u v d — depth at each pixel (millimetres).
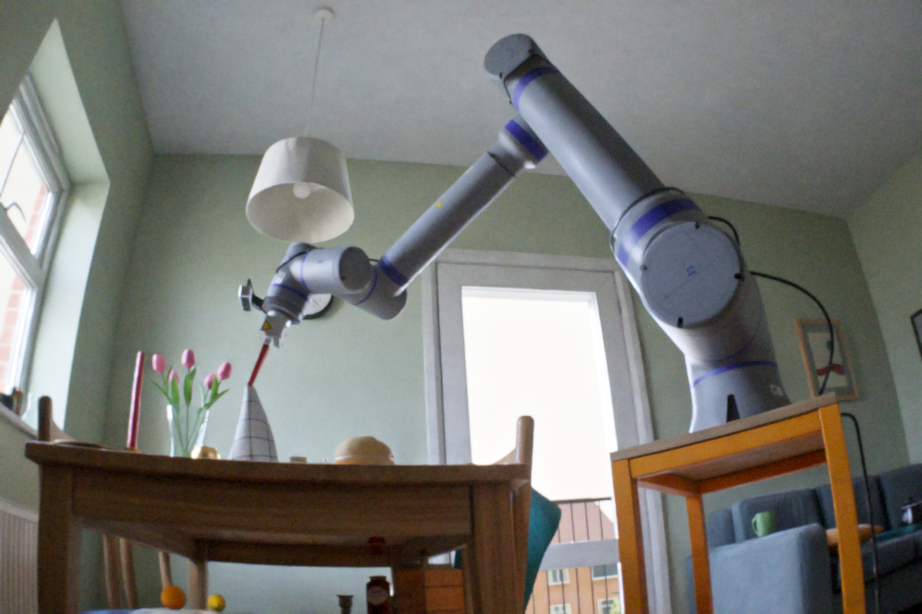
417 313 2914
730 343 869
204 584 1921
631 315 3124
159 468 875
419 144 3153
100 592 2078
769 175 3453
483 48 2579
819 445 986
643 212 902
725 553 2297
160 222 2844
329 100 2811
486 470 982
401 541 1982
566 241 3255
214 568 2249
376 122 2979
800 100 2835
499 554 956
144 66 2445
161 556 1822
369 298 1400
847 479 659
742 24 2403
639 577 783
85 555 1996
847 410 3189
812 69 2618
